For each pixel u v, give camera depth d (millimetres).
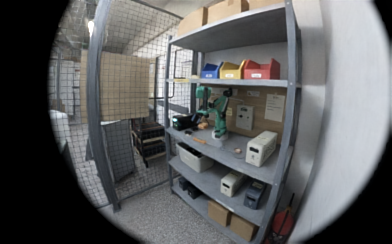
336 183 220
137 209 874
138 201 979
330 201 211
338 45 379
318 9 768
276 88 961
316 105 813
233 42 1097
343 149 245
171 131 1117
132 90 1051
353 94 234
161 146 1882
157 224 770
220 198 757
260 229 521
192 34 934
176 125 1130
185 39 1050
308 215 359
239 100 1176
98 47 756
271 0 620
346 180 172
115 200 789
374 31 124
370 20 130
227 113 1260
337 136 328
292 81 489
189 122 1229
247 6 789
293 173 880
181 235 709
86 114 726
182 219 884
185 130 1180
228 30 842
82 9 1870
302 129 871
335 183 227
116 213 739
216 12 848
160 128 1894
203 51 1465
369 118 144
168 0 2248
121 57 948
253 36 919
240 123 1104
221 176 1020
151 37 2737
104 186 748
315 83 821
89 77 728
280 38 894
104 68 838
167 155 1180
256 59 1135
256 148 645
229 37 979
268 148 699
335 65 451
